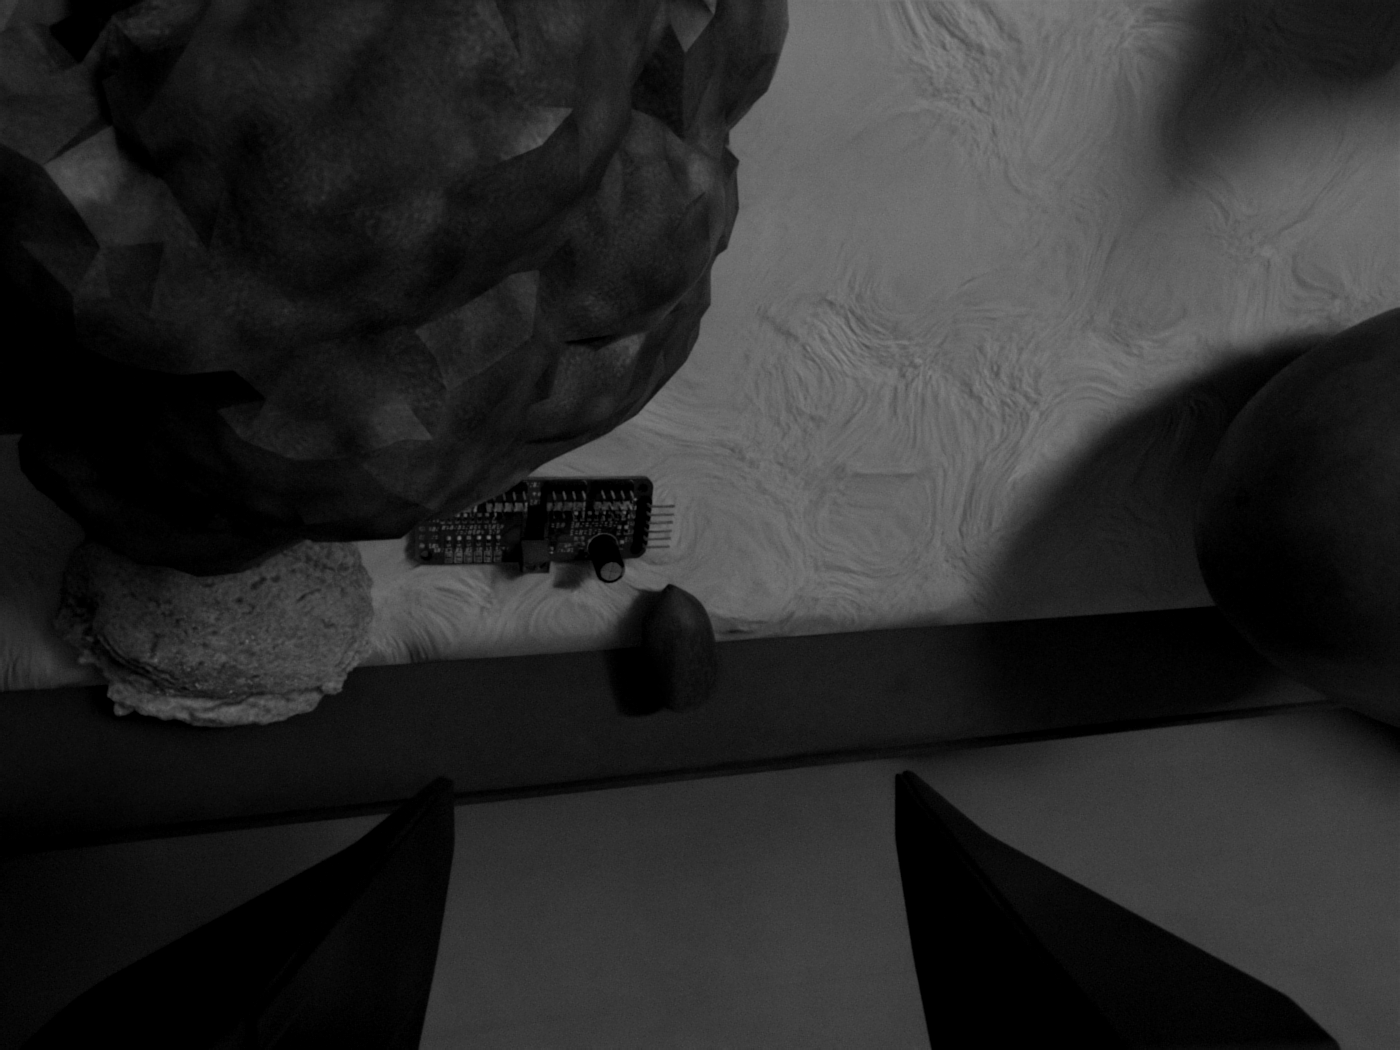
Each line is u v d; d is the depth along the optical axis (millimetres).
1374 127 293
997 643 351
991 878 129
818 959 355
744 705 333
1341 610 257
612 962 345
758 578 310
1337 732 504
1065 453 319
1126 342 305
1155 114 273
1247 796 455
